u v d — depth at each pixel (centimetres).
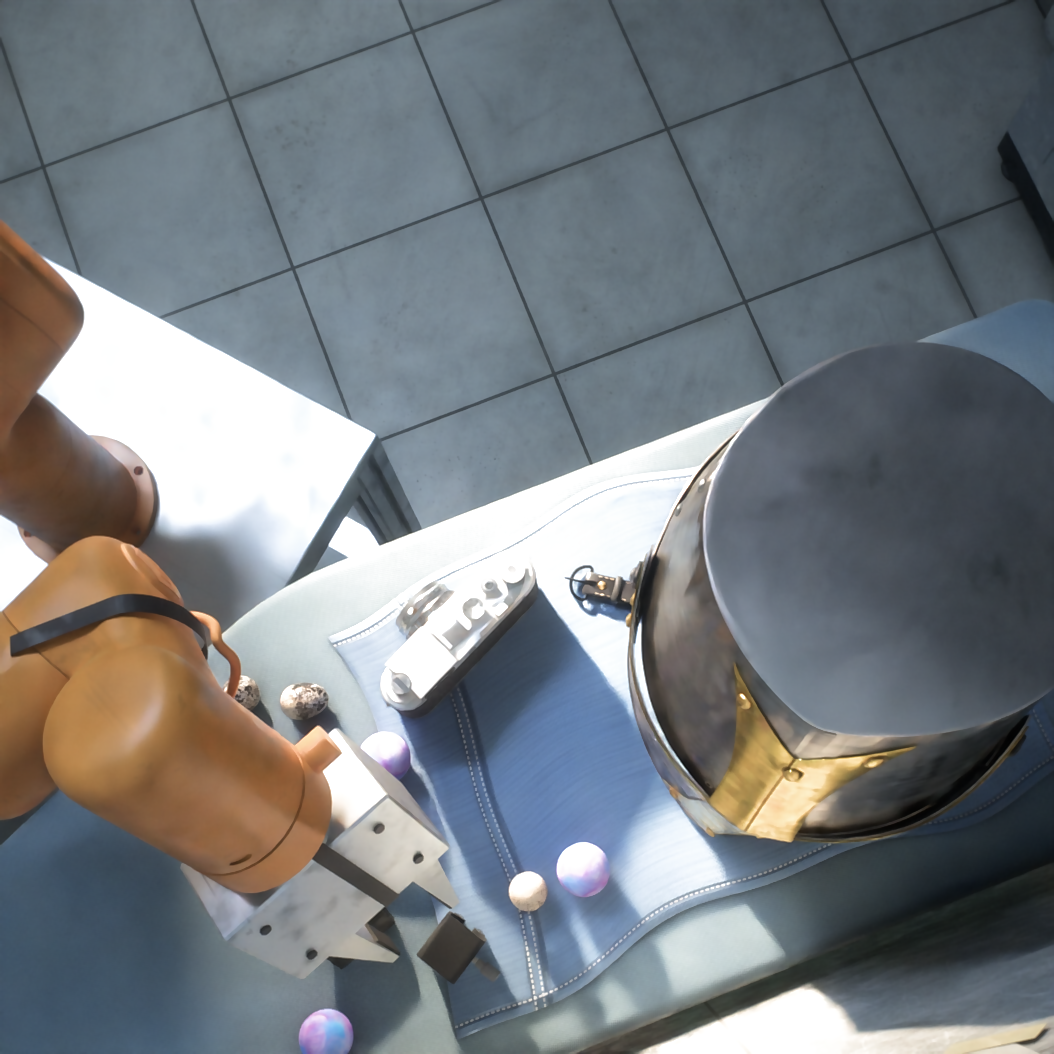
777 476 57.8
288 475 111.5
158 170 189.4
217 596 109.7
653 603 65.0
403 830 65.8
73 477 97.5
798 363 181.0
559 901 85.9
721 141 187.6
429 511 178.6
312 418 112.4
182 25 193.7
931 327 181.4
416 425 181.0
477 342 183.0
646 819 86.8
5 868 87.7
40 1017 85.8
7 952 86.6
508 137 188.7
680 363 181.5
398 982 85.5
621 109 189.0
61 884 87.4
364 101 190.5
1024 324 92.7
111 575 56.5
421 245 186.0
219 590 109.8
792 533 57.3
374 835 64.5
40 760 56.4
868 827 64.3
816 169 186.4
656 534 90.4
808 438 58.1
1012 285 182.2
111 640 54.5
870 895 85.7
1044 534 57.0
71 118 191.4
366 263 185.7
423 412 181.3
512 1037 84.7
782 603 56.7
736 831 67.6
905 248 183.7
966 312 181.7
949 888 85.7
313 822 60.3
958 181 185.4
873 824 64.1
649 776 87.4
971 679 55.9
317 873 63.5
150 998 85.8
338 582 90.7
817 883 85.9
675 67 190.0
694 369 181.3
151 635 54.8
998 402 58.2
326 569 91.2
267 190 188.3
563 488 91.5
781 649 56.4
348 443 111.9
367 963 85.8
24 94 192.3
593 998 85.0
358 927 68.9
